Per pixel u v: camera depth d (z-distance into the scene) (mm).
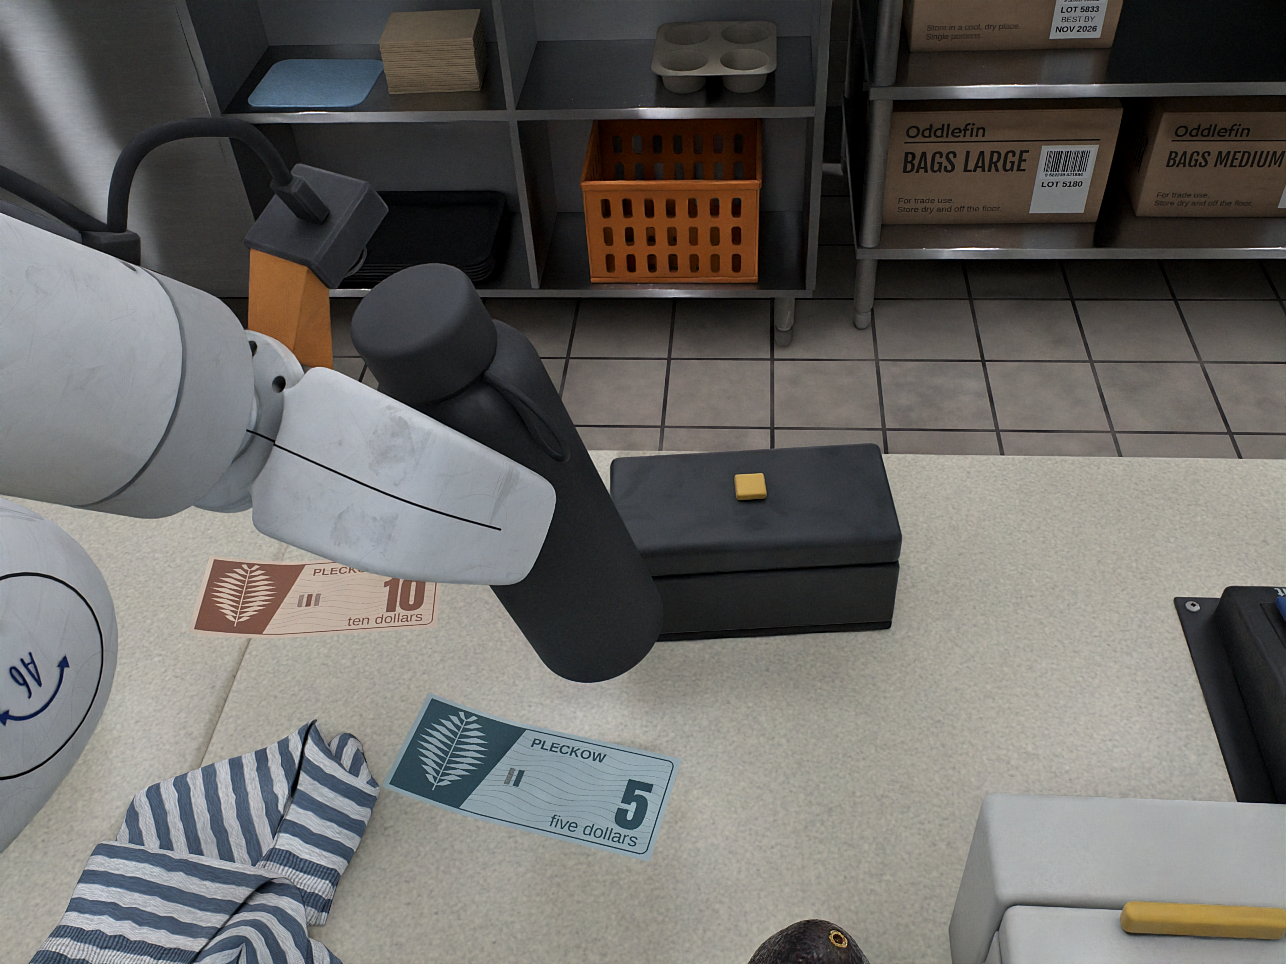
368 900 637
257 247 409
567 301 2581
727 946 609
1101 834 504
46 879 655
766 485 726
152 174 2212
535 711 718
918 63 2143
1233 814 508
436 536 371
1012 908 474
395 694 733
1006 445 2186
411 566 368
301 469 378
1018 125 2206
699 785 676
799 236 2414
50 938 626
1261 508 807
